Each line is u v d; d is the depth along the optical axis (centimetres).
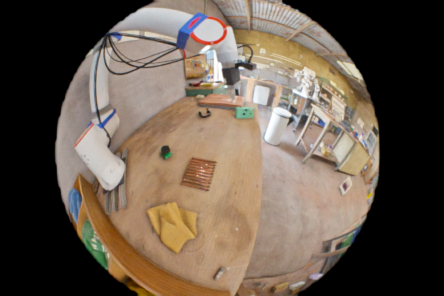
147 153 37.1
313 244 42.3
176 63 63.5
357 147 49.6
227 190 27.2
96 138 14.7
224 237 18.2
